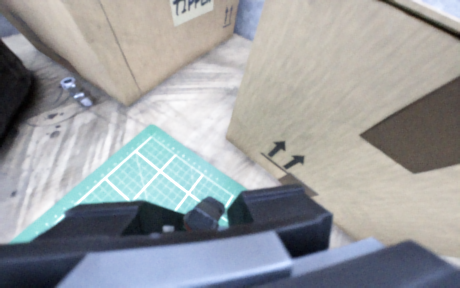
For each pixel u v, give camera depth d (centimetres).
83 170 16.5
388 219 12.0
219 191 18.3
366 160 10.0
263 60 10.4
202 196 17.6
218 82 29.8
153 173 17.9
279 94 11.5
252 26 40.9
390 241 13.7
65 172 15.9
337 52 7.3
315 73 8.8
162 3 18.2
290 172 17.5
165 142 20.4
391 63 6.2
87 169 16.7
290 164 16.4
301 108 11.0
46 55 24.9
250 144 19.2
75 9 11.3
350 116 9.0
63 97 21.2
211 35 32.9
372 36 6.0
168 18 20.4
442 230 9.3
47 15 13.1
